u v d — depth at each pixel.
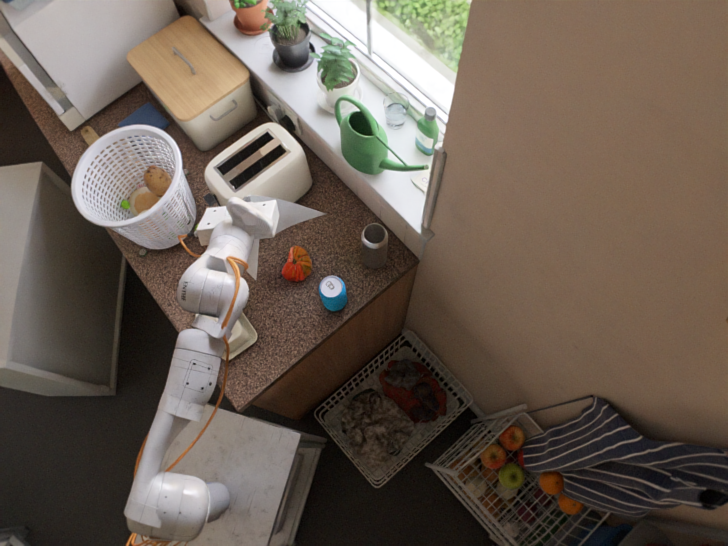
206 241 0.912
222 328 0.707
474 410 2.078
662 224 0.573
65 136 1.562
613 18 0.444
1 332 1.493
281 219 1.256
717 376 0.659
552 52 0.539
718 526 0.934
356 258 1.392
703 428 0.769
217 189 1.260
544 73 0.571
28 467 2.064
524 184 0.762
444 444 2.079
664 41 0.416
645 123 0.498
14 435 2.112
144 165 1.357
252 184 1.261
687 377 0.723
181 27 1.458
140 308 2.308
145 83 1.479
